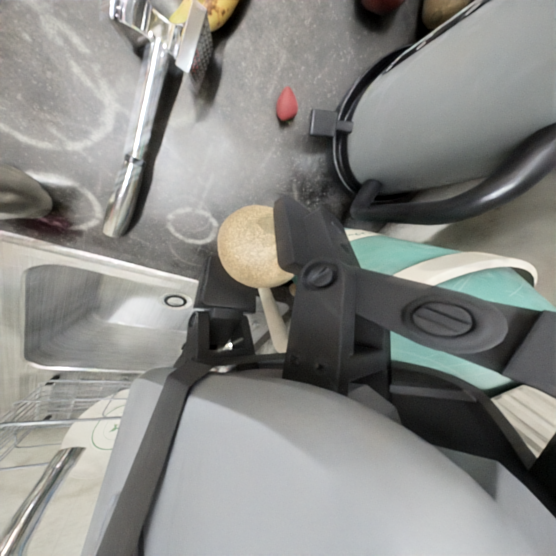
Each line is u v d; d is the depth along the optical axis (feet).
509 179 0.329
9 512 1.296
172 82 0.558
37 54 0.481
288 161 0.751
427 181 0.587
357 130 0.608
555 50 0.264
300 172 0.786
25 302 0.906
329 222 0.178
